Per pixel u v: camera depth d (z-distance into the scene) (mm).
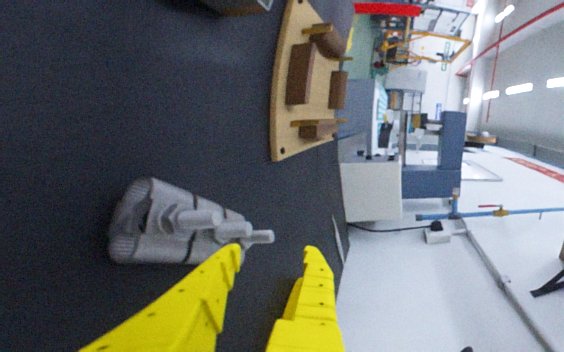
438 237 679
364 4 690
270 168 154
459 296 482
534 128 4374
